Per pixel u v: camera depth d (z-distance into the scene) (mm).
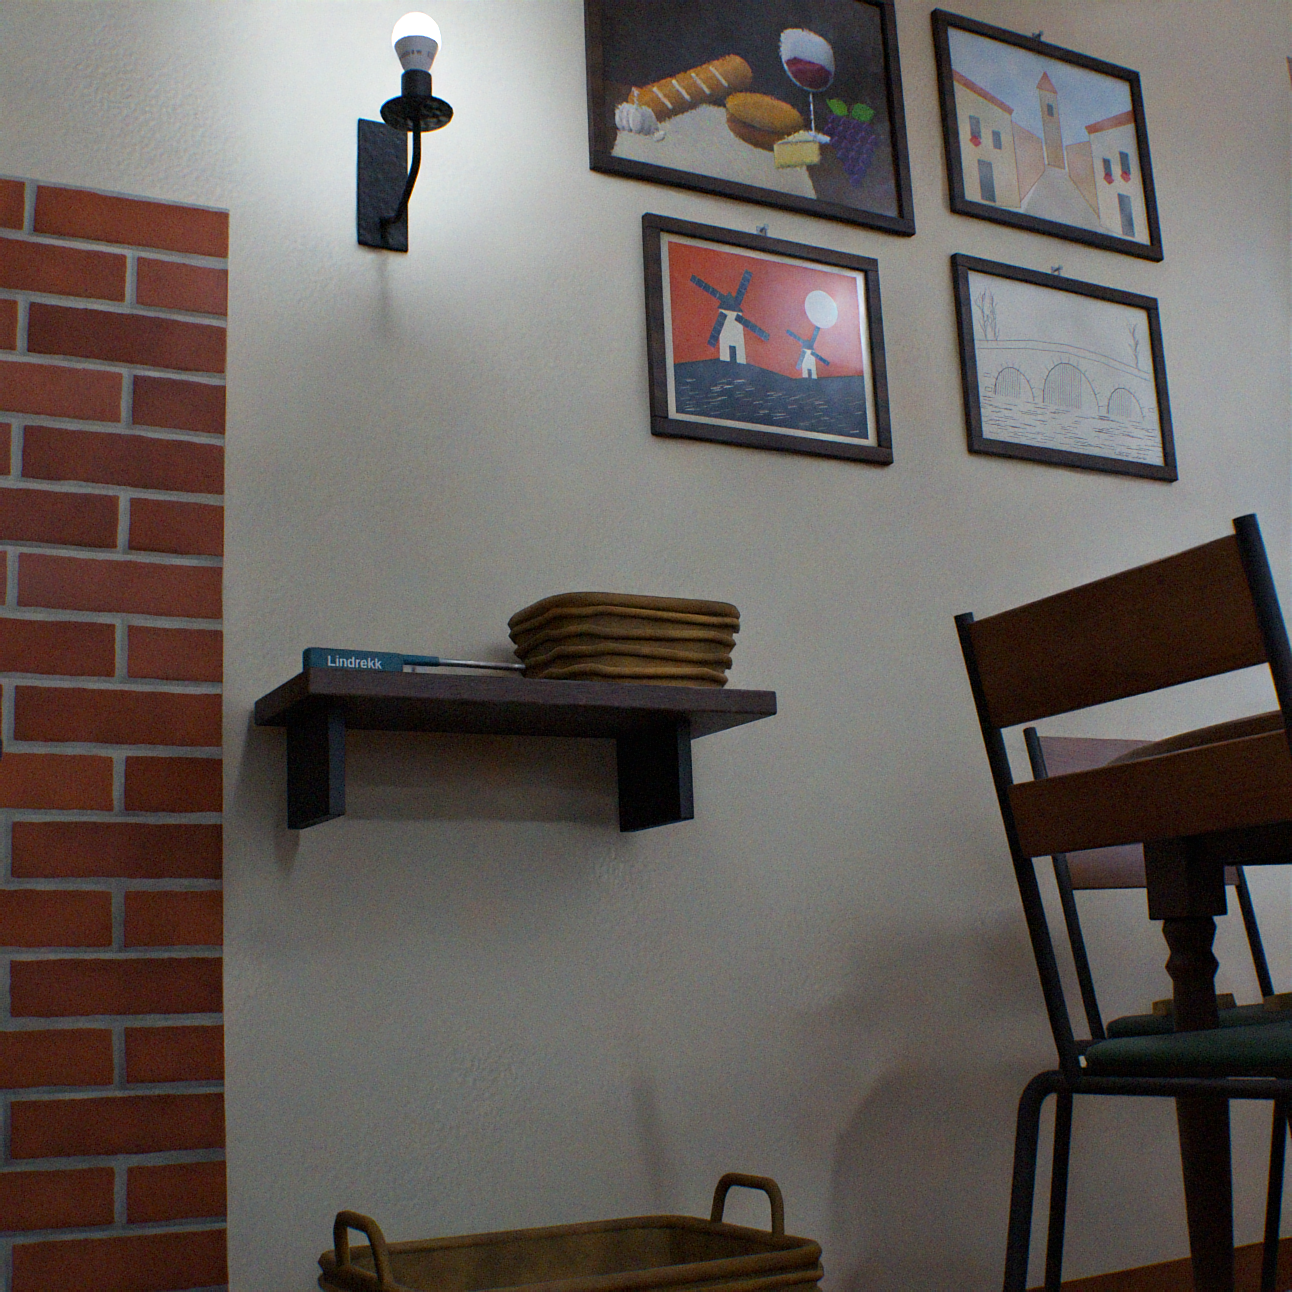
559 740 2173
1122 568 2707
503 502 2199
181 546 1960
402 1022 2005
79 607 1890
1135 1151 2500
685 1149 2148
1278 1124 2308
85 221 1975
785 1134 2221
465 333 2219
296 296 2115
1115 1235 2453
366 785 2040
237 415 2049
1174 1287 2478
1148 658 1324
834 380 2487
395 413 2150
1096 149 2861
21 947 1791
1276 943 2722
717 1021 2205
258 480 2046
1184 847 1772
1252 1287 2554
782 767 2326
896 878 2382
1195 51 3063
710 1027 2198
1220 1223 1714
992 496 2602
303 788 1919
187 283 2023
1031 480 2648
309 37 2191
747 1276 1675
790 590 2388
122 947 1843
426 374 2181
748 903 2260
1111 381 2766
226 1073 1895
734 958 2235
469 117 2284
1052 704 1430
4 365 1899
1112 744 2337
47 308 1935
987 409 2621
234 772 1966
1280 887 2750
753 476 2394
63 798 1843
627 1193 2099
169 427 1979
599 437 2286
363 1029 1980
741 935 2246
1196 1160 1730
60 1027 1795
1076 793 1421
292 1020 1942
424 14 2281
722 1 2526
